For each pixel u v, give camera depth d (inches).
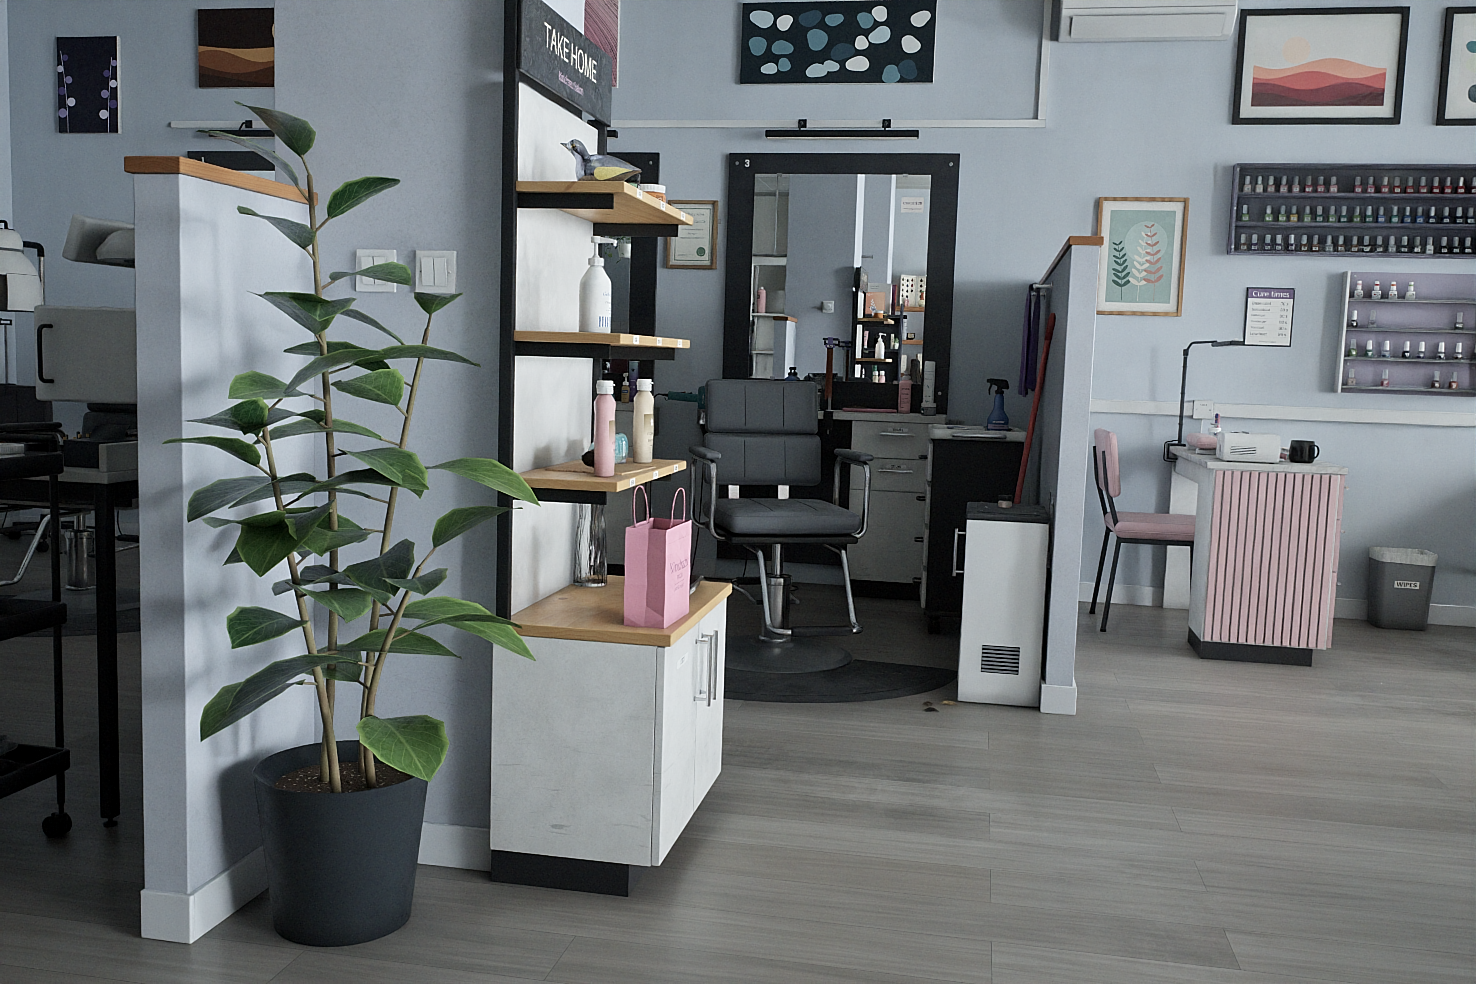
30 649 175.57
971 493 201.60
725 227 245.62
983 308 238.00
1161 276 231.17
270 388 86.42
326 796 88.93
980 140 235.21
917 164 236.67
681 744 106.57
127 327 110.78
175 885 91.56
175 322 87.28
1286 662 191.82
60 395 110.66
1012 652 162.38
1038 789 131.13
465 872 105.45
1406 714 165.59
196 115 264.03
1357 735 155.03
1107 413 235.63
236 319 93.58
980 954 93.81
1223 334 230.52
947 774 134.97
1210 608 192.77
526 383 104.77
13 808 116.34
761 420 192.80
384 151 101.90
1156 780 135.31
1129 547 237.19
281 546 83.21
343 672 93.75
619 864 101.54
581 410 119.56
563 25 105.79
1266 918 101.71
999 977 90.36
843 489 245.09
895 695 165.99
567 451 116.13
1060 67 231.36
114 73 265.28
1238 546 191.16
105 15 265.71
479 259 101.28
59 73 267.64
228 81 260.68
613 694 100.18
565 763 101.49
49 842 108.80
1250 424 231.13
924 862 110.84
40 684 158.09
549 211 108.05
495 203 100.59
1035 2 231.10
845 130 234.42
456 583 104.31
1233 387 231.06
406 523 104.63
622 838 101.20
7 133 271.74
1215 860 113.53
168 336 87.48
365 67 101.52
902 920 99.11
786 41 238.89
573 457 117.94
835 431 237.51
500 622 92.02
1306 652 191.14
